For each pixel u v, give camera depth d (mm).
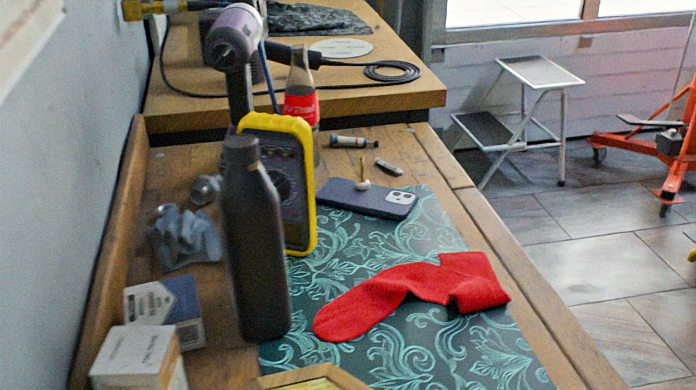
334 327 712
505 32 2677
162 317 670
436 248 846
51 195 592
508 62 2630
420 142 1134
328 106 1194
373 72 1297
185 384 604
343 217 916
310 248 820
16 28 529
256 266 642
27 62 549
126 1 1057
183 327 671
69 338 596
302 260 827
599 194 2607
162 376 535
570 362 669
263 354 680
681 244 2291
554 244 2303
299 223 802
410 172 1035
